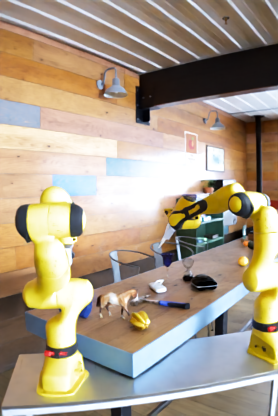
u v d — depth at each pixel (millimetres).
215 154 6094
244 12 2615
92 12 2615
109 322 1449
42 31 2873
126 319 1484
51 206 976
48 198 1036
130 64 3896
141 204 4336
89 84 3523
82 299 1143
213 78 3619
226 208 1514
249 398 2358
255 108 6124
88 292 1154
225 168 6529
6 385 2514
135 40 3176
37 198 3034
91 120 3571
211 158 5958
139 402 1068
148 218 4467
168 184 4848
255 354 1306
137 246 4282
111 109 3826
